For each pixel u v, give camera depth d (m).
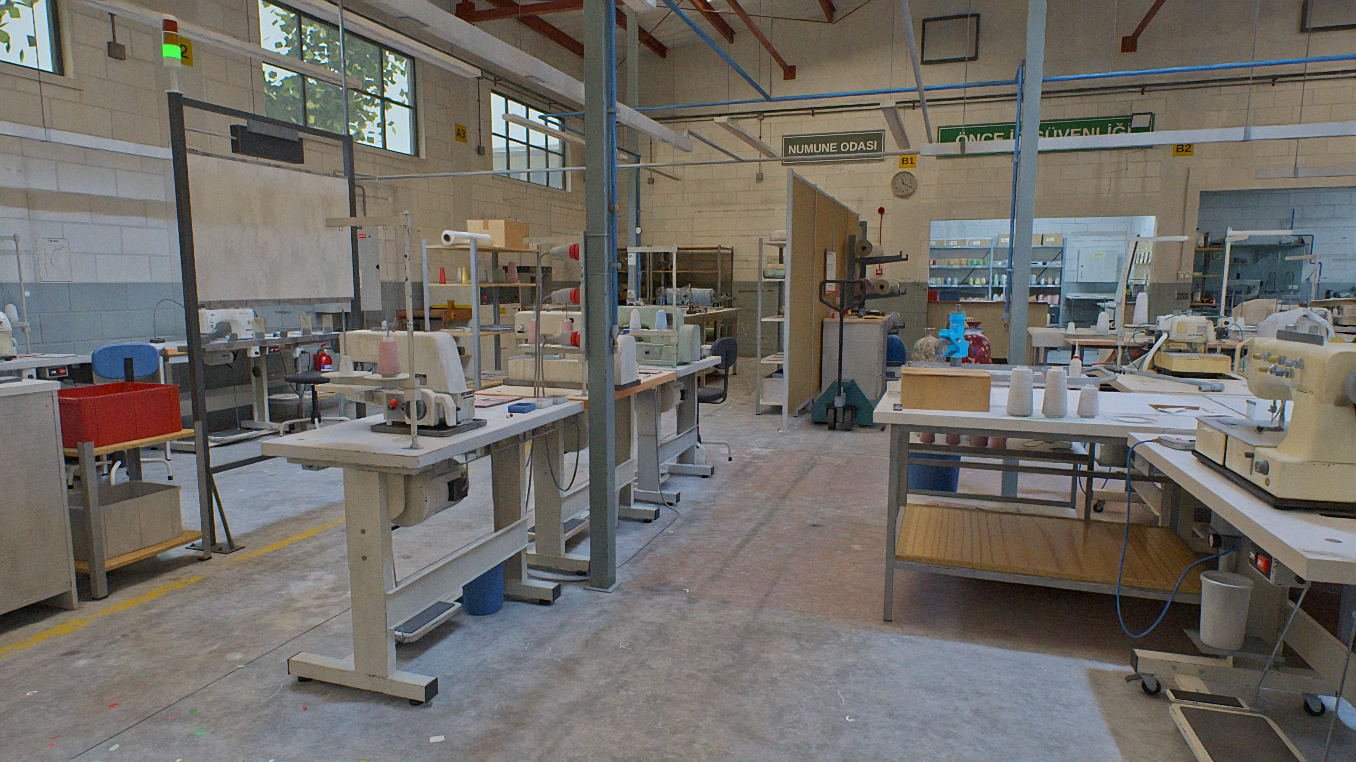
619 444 4.143
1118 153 10.815
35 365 4.635
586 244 3.054
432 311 8.285
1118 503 4.485
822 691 2.430
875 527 4.038
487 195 10.163
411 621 2.767
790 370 6.628
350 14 4.802
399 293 8.645
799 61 12.033
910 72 11.538
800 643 2.750
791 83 12.105
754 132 12.384
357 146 7.918
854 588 3.240
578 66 12.379
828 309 8.452
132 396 3.244
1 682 2.479
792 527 4.034
